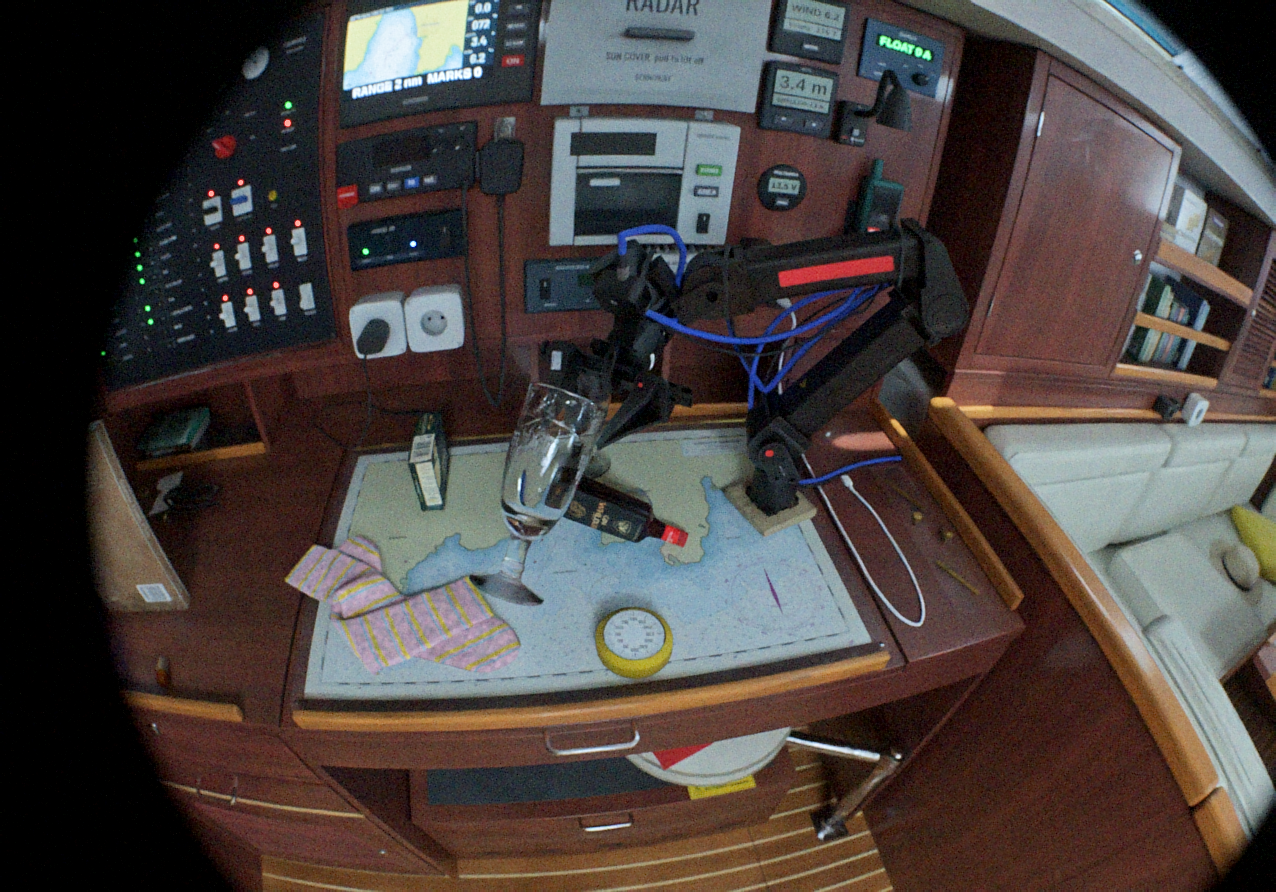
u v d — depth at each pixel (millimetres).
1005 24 488
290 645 516
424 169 558
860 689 648
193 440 716
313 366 692
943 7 516
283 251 566
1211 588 1160
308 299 618
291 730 443
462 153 562
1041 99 595
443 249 639
